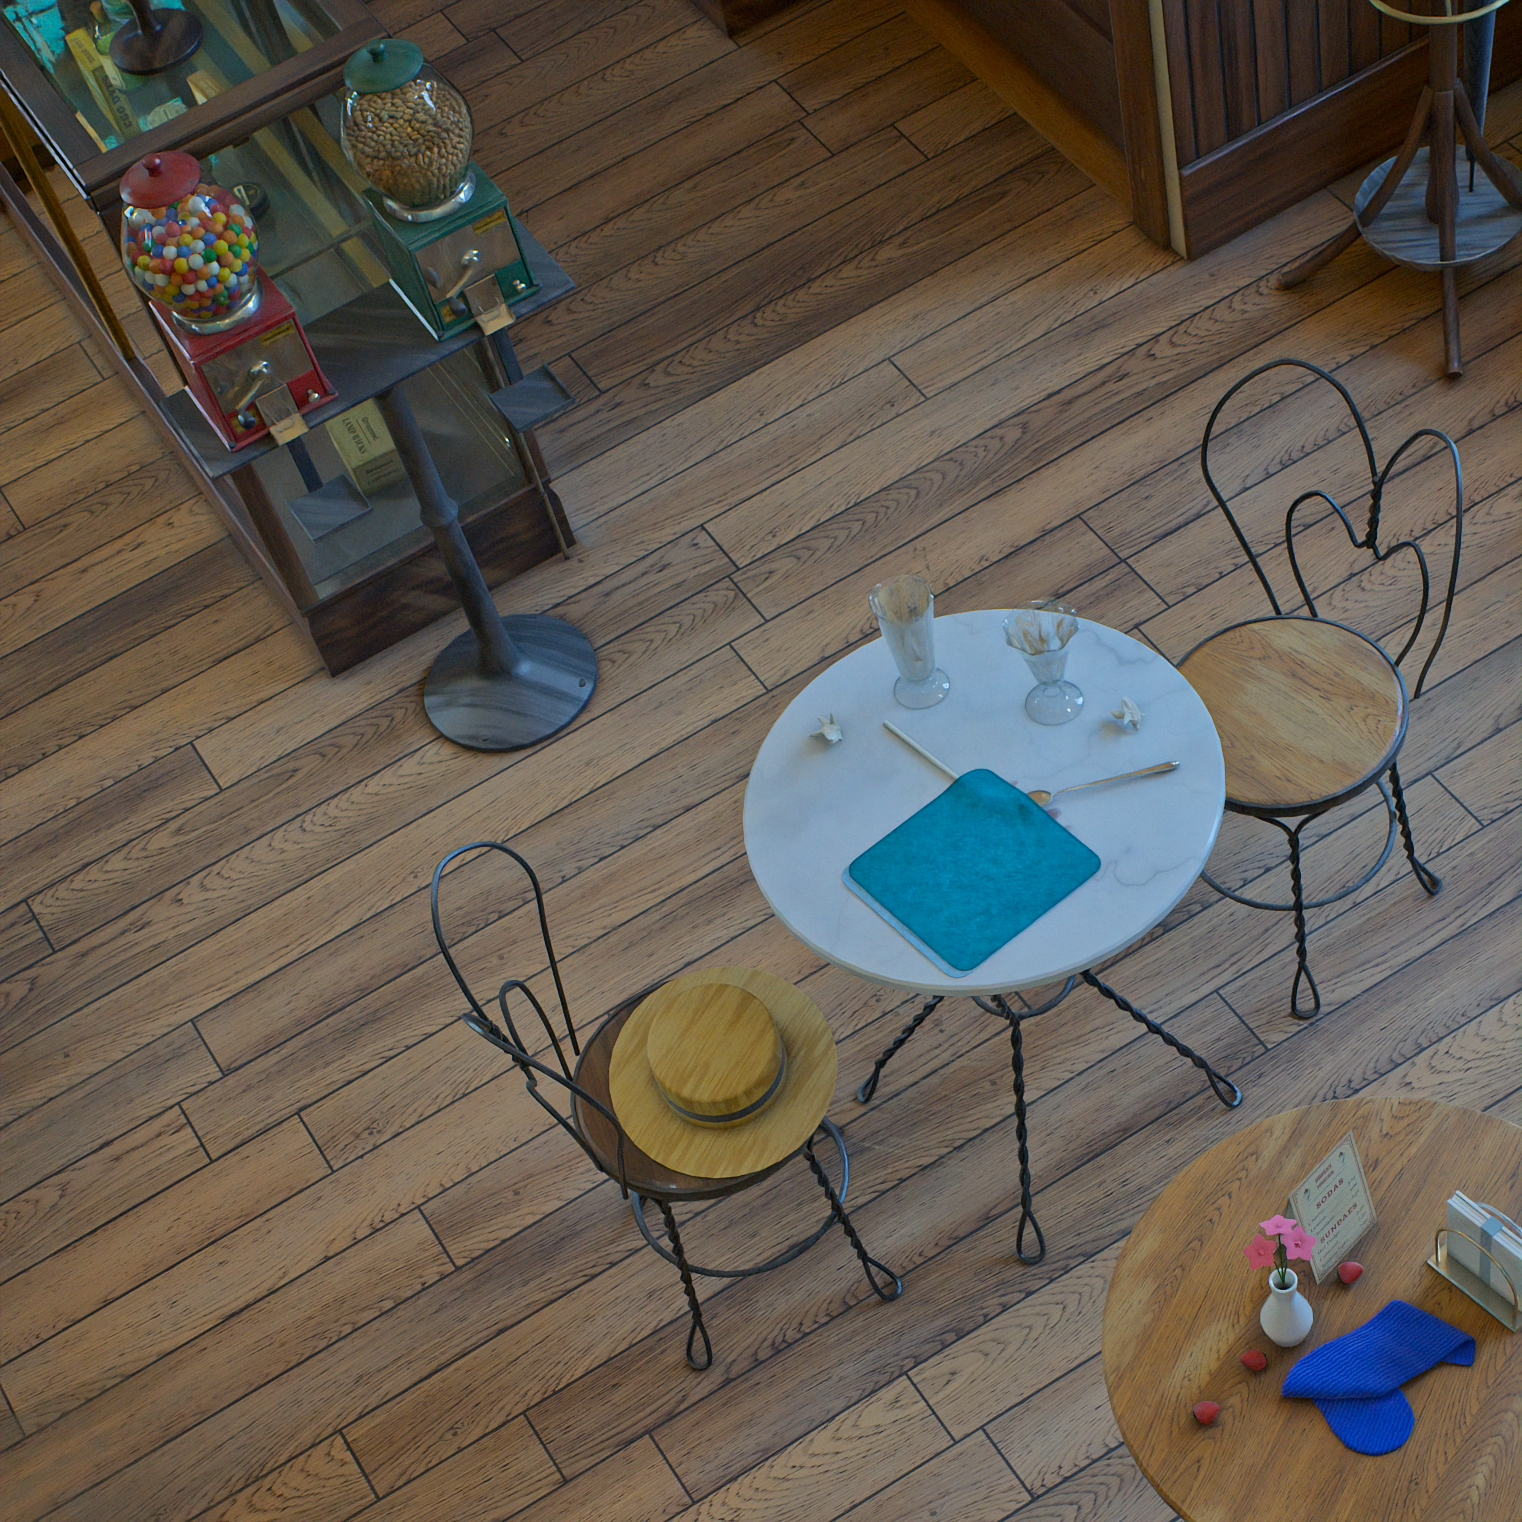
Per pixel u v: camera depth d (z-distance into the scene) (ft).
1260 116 16.165
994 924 11.298
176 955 15.036
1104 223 16.950
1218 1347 10.170
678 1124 12.138
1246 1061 13.673
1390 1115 10.571
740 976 12.512
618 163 17.923
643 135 18.031
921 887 11.451
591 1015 14.413
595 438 16.635
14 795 15.826
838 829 11.689
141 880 15.352
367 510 13.491
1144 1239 10.450
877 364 16.605
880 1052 14.023
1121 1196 13.380
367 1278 13.777
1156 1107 13.612
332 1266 13.845
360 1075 14.433
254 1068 14.559
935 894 11.421
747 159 17.754
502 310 13.482
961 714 11.916
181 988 14.912
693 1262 13.545
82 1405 13.639
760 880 11.610
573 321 17.202
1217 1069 13.673
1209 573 15.358
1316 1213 10.017
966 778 11.690
